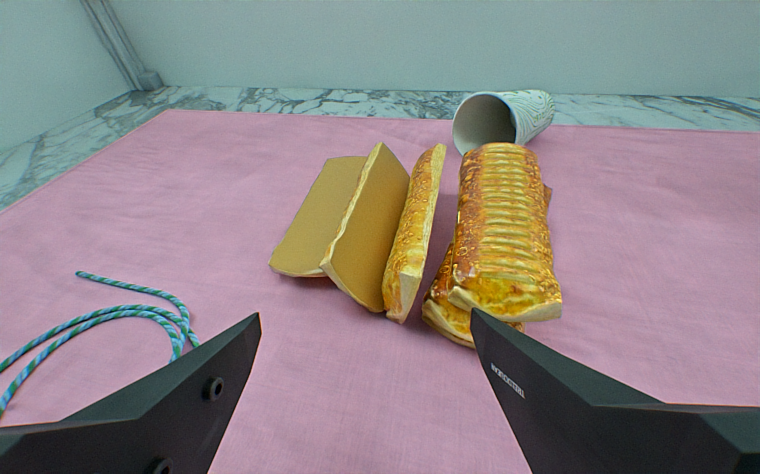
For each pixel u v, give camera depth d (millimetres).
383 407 179
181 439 77
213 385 85
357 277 206
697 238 257
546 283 161
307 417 177
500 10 434
